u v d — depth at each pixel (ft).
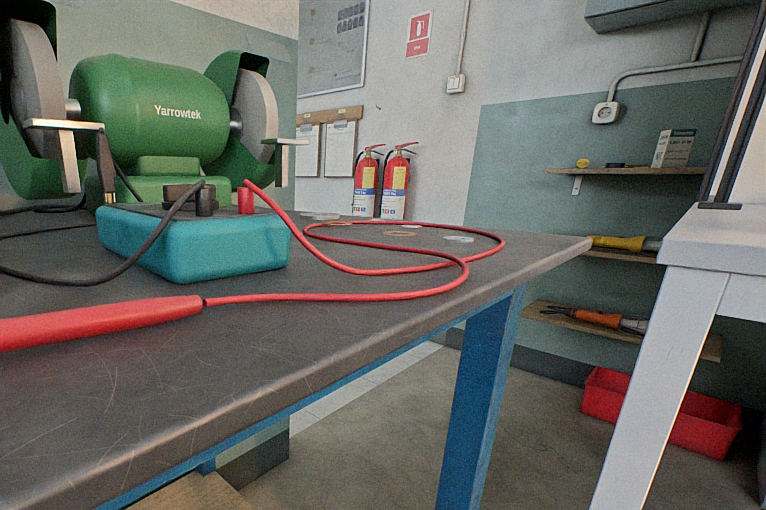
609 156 5.091
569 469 4.234
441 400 5.517
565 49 5.189
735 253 1.298
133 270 0.823
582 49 5.068
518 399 5.548
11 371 0.402
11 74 1.360
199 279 0.713
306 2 7.896
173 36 2.482
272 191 3.325
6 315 0.560
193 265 0.693
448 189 6.650
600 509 1.761
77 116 1.460
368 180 7.273
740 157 2.529
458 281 0.697
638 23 4.596
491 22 5.721
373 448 4.546
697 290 1.401
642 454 1.611
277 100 3.139
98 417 0.326
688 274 1.409
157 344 0.466
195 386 0.374
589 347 5.670
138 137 1.476
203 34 2.609
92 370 0.404
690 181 4.622
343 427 4.921
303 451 4.493
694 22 4.355
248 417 0.366
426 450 4.517
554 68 5.311
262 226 0.761
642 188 4.929
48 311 0.577
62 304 0.608
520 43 5.524
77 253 0.996
